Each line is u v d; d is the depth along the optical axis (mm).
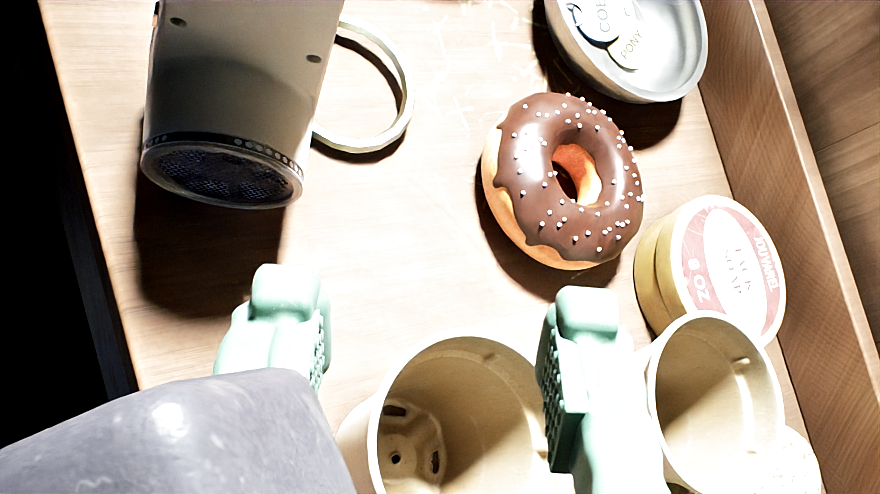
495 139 409
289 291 176
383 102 409
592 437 163
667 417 450
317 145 383
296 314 177
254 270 353
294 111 313
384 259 390
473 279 416
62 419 1067
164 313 328
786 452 469
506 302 424
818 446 532
